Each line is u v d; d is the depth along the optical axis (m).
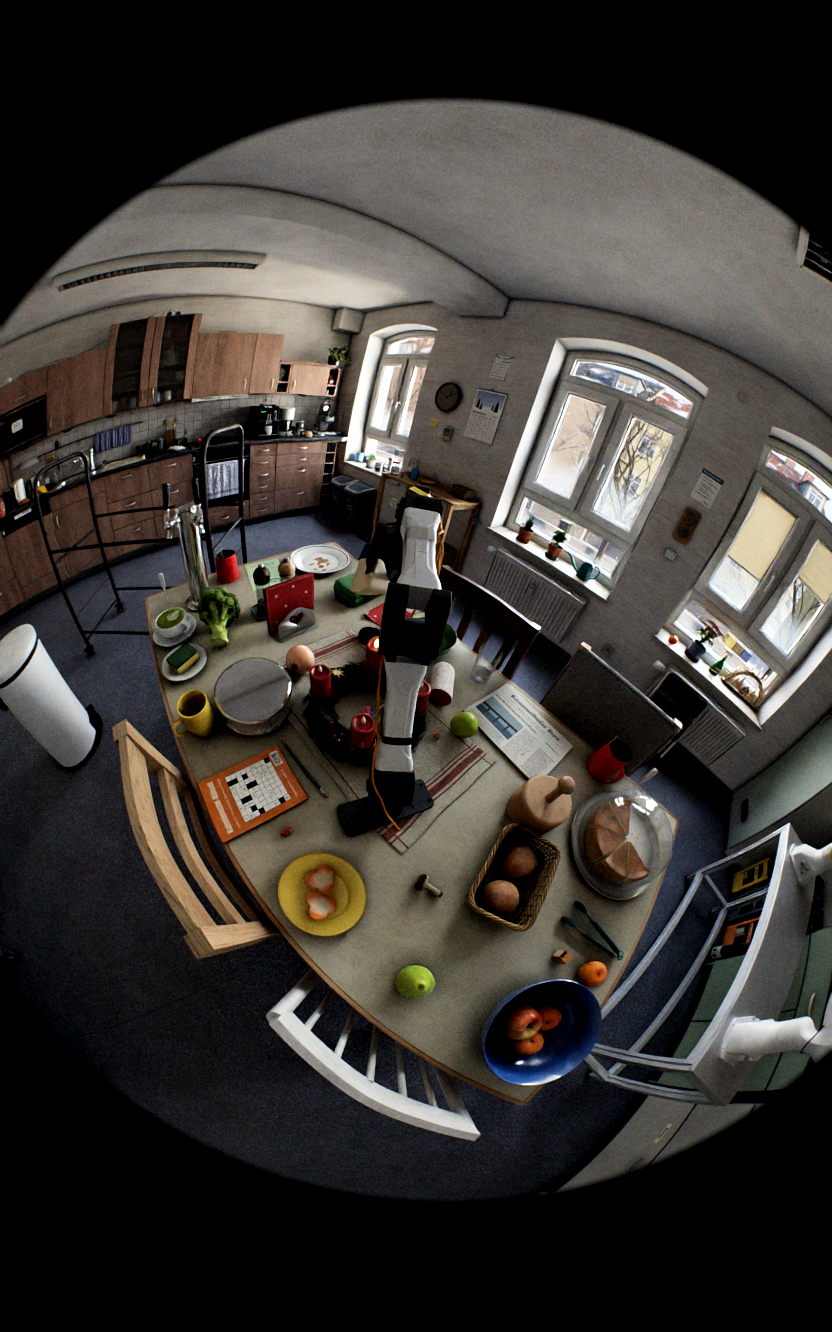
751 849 0.868
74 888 0.376
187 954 0.506
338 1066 0.145
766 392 0.718
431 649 0.480
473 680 0.951
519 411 1.859
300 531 2.969
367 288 1.467
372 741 0.615
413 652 0.471
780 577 1.258
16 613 0.936
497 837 0.606
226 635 0.763
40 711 0.524
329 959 0.342
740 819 1.384
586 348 1.431
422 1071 0.220
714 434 1.104
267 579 0.834
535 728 0.859
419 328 2.079
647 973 0.770
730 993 0.256
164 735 1.121
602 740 0.934
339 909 0.417
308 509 3.385
